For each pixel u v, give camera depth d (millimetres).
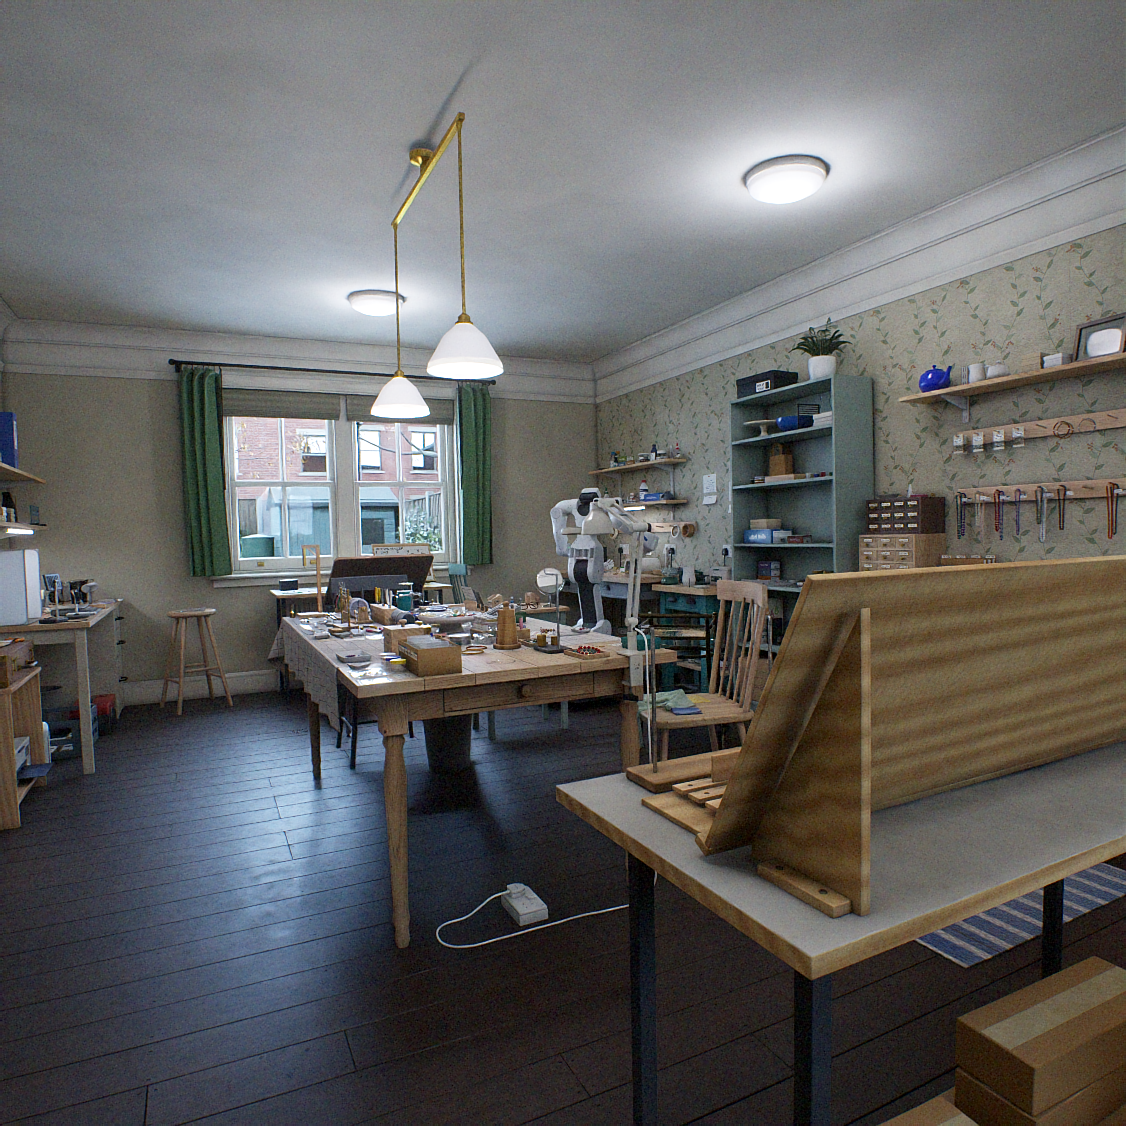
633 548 2175
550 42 2234
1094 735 1089
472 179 3111
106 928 2143
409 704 2010
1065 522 3113
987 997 1730
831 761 700
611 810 958
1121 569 865
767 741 732
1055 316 3106
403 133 2730
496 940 2057
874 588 680
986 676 854
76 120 2539
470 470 6071
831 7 2095
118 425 5107
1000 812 907
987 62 2352
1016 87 2490
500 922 2158
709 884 748
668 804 952
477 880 2429
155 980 1882
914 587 706
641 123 2707
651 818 928
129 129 2616
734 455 4619
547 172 3068
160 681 5259
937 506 3605
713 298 4819
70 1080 1514
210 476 5203
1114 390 2914
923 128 2761
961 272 3471
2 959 1973
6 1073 1531
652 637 1046
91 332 4979
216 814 3060
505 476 6391
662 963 1928
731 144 2870
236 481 5539
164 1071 1546
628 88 2485
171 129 2632
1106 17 2123
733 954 1959
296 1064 1569
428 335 5538
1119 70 2384
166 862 2596
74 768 3717
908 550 3675
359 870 2518
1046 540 3189
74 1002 1785
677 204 3404
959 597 747
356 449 5984
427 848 2689
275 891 2372
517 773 3526
